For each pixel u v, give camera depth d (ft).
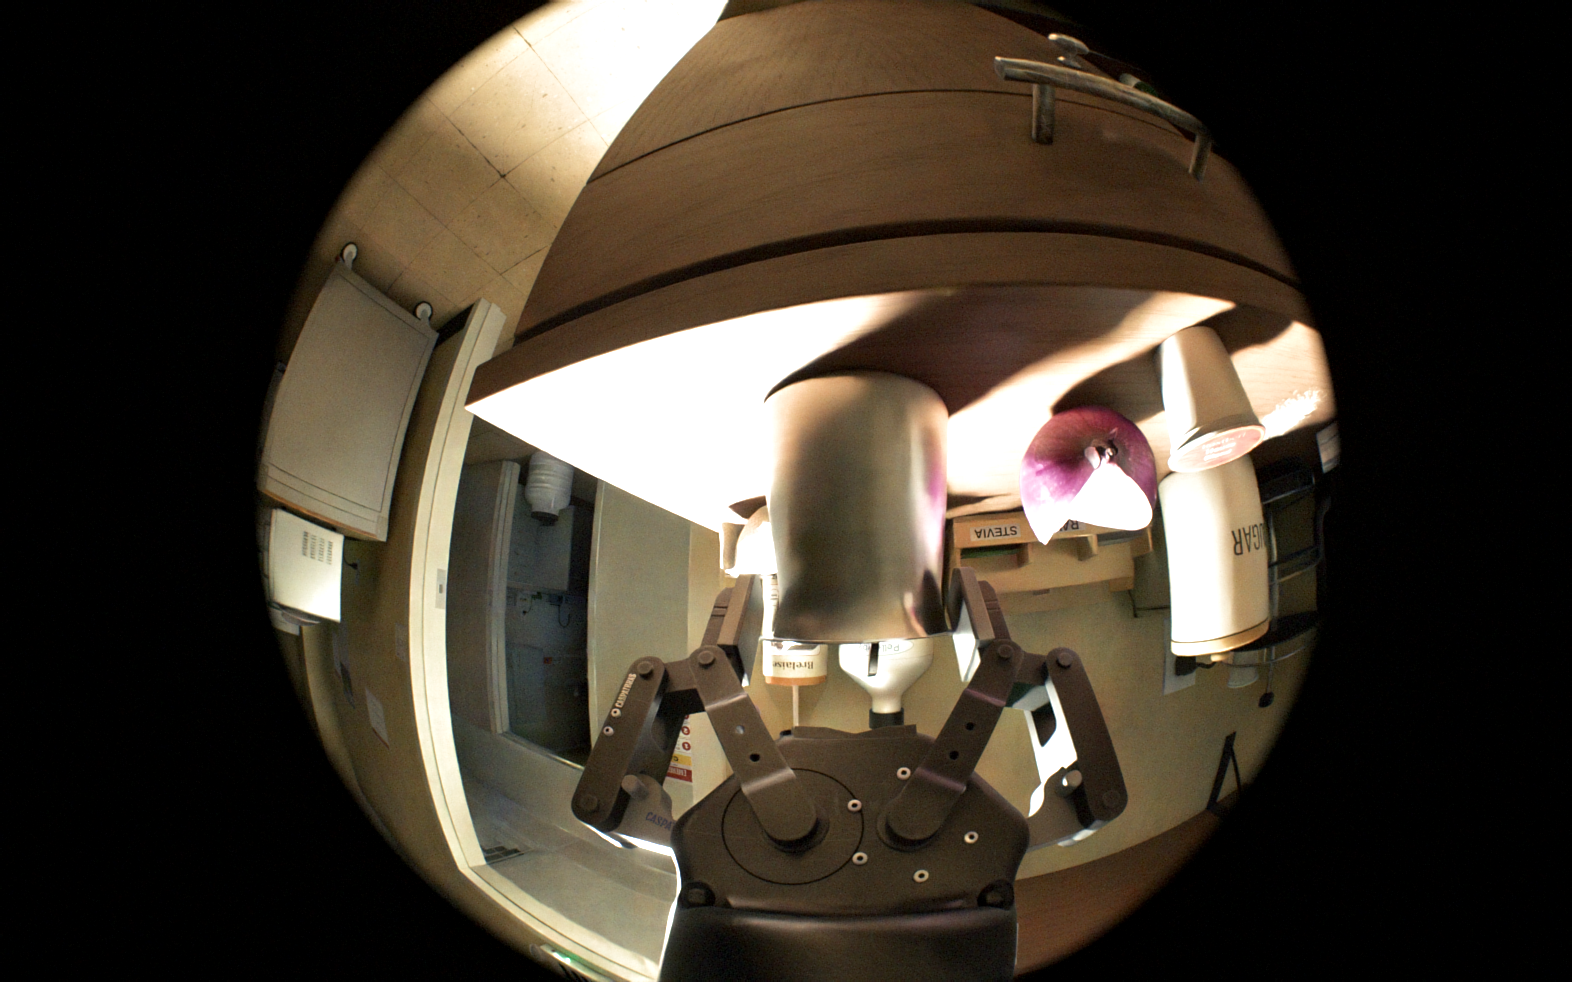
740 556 1.077
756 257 0.443
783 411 0.528
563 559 11.309
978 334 0.427
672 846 0.231
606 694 6.611
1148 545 1.100
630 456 0.778
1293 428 0.487
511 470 9.005
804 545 0.489
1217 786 0.865
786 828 0.221
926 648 1.354
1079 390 0.521
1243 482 0.630
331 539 2.331
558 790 6.287
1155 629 1.369
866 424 0.482
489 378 0.533
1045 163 0.367
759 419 0.586
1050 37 0.389
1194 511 0.743
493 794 6.401
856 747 0.301
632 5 1.087
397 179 1.655
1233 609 0.584
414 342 3.250
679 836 0.235
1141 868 0.743
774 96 0.571
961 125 0.422
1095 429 0.476
